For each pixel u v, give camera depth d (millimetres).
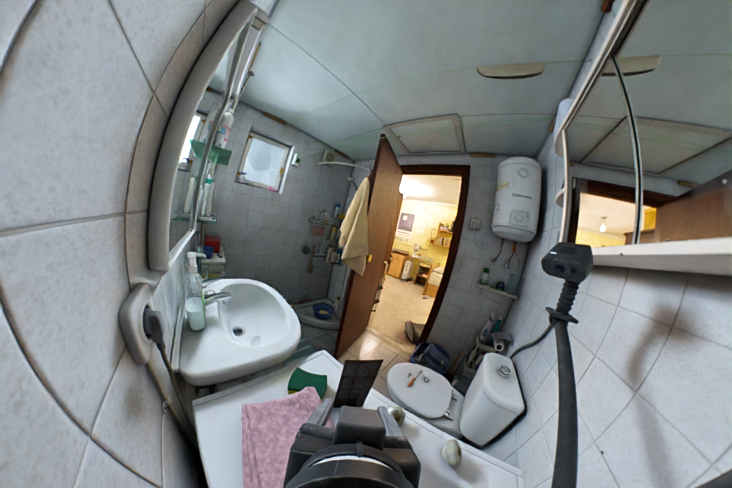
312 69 665
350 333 1409
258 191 1357
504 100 533
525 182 697
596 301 198
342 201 2228
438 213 4427
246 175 1296
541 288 560
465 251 1253
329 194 2030
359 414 77
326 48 513
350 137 1535
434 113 886
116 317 62
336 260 2218
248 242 1395
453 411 541
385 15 315
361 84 771
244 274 1414
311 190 1816
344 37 444
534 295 617
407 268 4545
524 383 370
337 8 300
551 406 190
